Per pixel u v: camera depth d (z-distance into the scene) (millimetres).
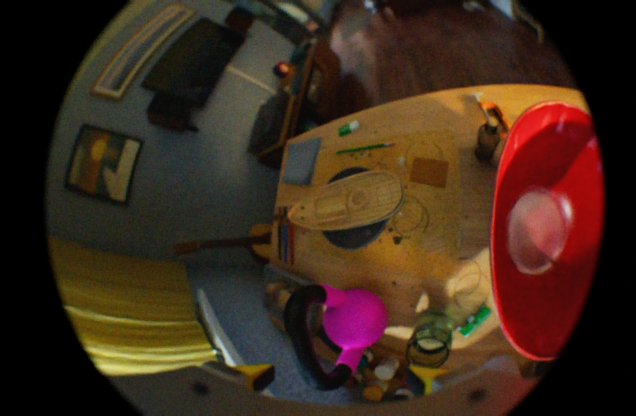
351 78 1509
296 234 485
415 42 1012
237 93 1103
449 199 240
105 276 202
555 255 74
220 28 757
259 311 575
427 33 912
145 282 352
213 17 698
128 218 539
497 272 123
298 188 516
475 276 184
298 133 1157
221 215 1068
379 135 359
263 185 1348
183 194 853
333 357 316
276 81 1398
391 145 328
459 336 166
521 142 98
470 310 171
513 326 61
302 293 206
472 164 217
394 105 341
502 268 136
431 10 827
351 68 1541
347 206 301
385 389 171
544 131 67
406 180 300
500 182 128
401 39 1124
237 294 681
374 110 378
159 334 183
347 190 316
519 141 97
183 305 351
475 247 196
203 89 821
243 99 1155
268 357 316
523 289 102
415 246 267
